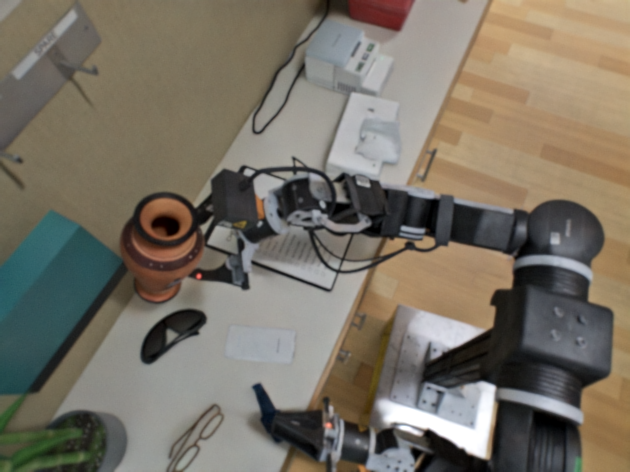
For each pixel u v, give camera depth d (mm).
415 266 1875
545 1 2484
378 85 1068
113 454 740
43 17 513
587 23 2407
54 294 610
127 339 890
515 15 2449
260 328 875
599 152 2077
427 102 1111
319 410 709
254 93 1093
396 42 1195
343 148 1003
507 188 2015
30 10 496
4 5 469
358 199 576
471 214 657
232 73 956
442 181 2040
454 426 1195
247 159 1057
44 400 798
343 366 1717
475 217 653
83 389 854
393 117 1032
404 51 1182
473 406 1204
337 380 1697
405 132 1076
